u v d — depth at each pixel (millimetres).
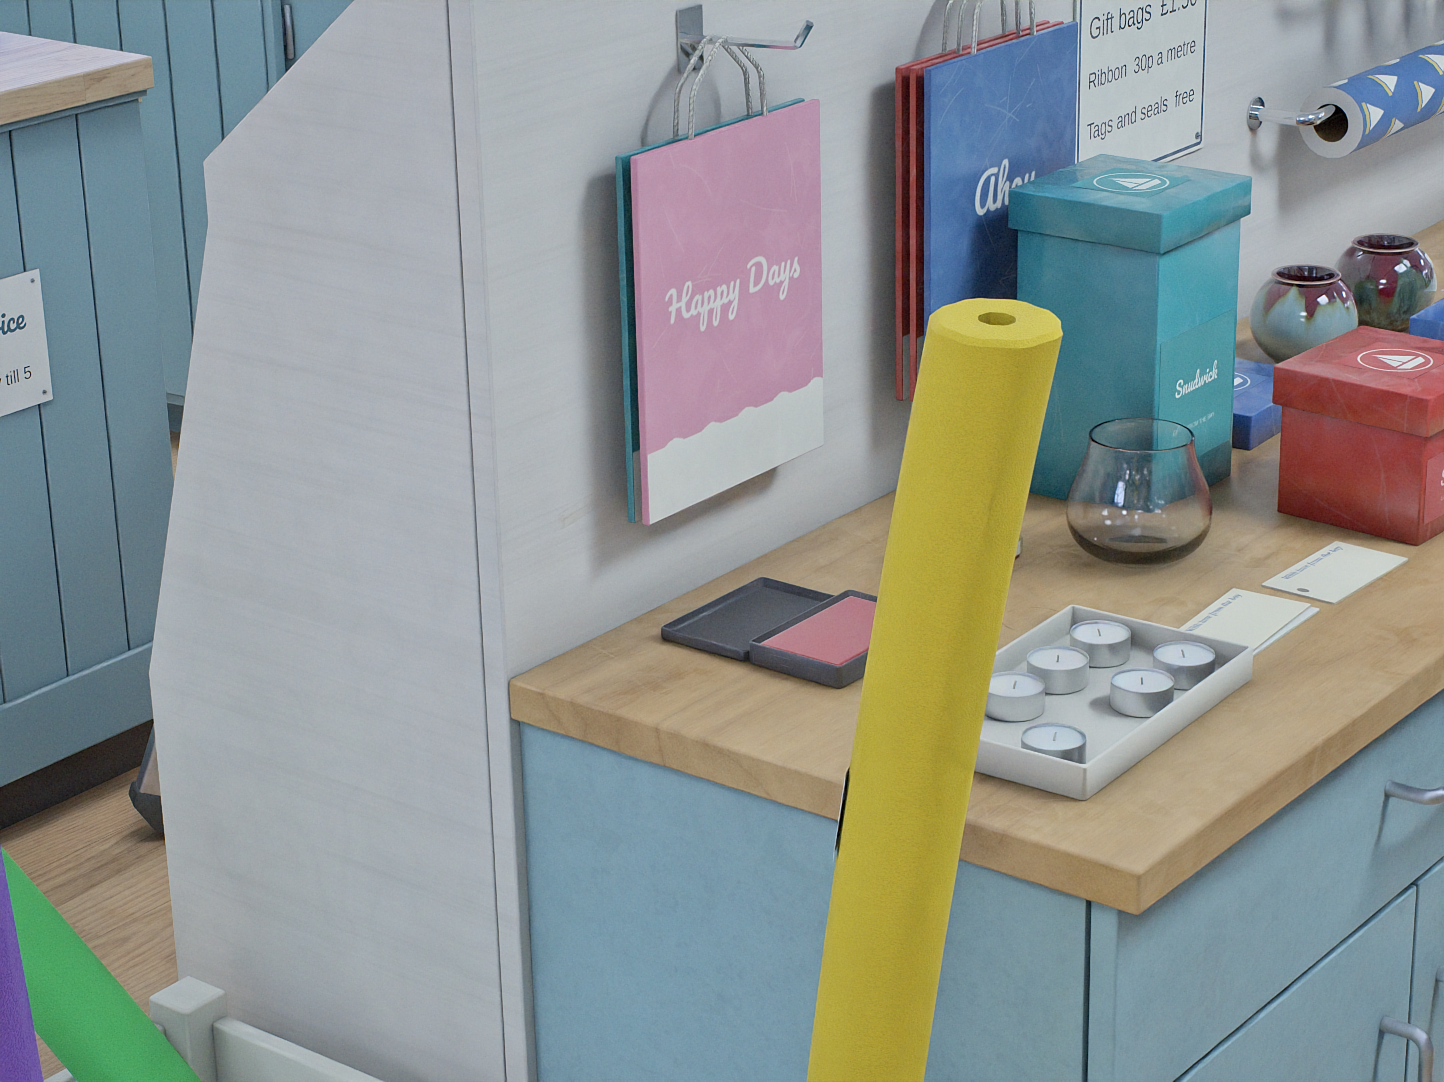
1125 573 2082
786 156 2003
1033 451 1445
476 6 1788
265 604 2059
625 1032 1980
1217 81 2509
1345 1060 2003
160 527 3836
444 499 1922
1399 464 2108
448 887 2030
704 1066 1943
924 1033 1610
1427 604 2020
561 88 1863
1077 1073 1754
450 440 1903
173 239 4903
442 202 1846
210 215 1978
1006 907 1750
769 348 2032
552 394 1915
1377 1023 2034
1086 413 2182
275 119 1914
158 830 3752
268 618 2062
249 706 2102
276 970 2171
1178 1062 1804
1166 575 2077
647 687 1919
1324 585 2050
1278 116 2553
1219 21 2492
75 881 3665
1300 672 1920
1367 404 2105
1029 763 1769
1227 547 2123
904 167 2136
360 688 2025
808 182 2029
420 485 1932
